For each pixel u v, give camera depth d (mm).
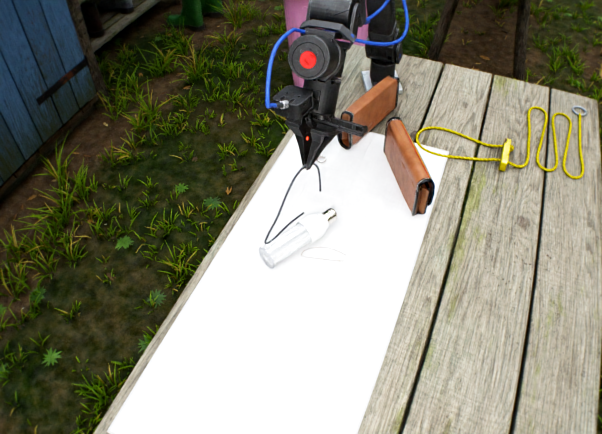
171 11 3168
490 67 2609
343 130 772
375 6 978
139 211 1976
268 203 971
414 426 679
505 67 2609
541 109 1149
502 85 1224
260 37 2870
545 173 1019
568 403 685
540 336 762
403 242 898
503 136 1090
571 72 2582
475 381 719
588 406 679
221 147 2199
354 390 718
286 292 836
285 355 760
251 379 735
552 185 984
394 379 728
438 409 694
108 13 2886
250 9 3128
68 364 1537
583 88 2479
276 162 1048
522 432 662
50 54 1987
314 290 837
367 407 701
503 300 810
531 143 1072
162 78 2617
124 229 1917
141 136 2294
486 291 824
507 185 987
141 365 754
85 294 1720
